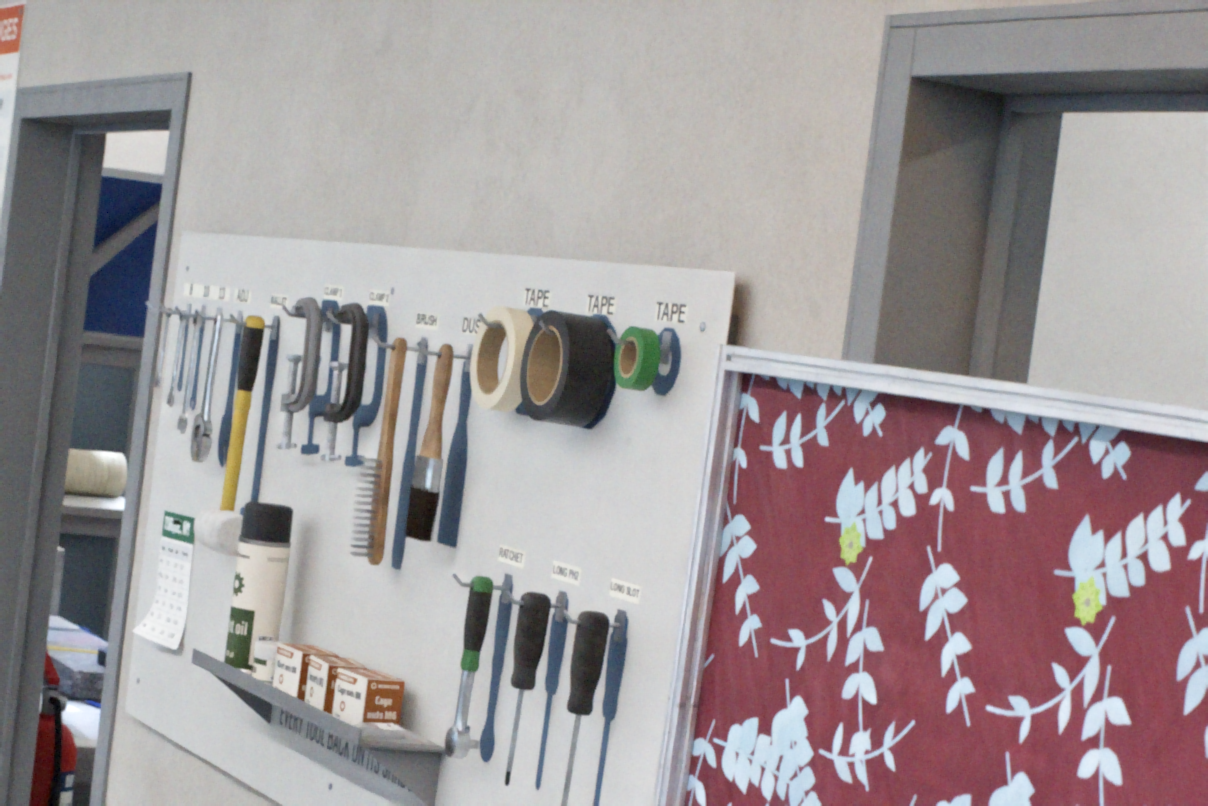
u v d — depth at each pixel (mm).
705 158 2956
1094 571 1950
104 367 10663
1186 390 4238
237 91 4304
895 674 2173
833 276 2710
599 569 3065
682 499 2908
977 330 2649
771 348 2809
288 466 3931
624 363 2963
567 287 3181
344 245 3800
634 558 2994
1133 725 1899
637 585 2983
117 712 4617
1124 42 2295
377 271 3689
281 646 3673
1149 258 4181
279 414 3977
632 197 3101
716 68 2946
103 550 10769
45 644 5576
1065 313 4144
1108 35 2316
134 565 4590
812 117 2763
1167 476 1882
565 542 3143
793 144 2793
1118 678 1917
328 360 3823
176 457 4367
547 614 3120
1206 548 1840
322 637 3773
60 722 5726
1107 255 4155
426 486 3390
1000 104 2629
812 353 2737
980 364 2646
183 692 4261
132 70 4799
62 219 5455
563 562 3144
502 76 3432
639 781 2950
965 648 2089
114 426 10711
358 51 3865
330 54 3961
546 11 3331
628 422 3027
